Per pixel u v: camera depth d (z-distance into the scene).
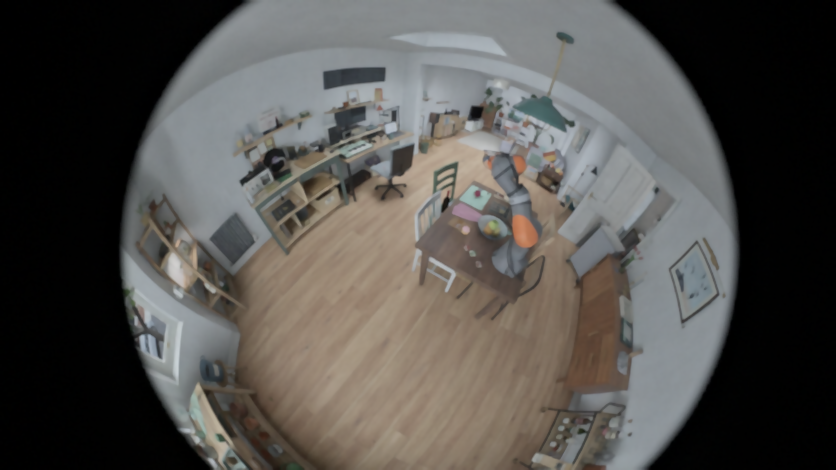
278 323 1.387
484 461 0.800
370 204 2.601
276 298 1.542
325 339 1.424
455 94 4.110
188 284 0.536
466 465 0.780
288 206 1.768
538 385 1.312
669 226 0.703
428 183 3.094
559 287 2.087
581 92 1.171
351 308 1.664
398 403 1.179
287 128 1.438
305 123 1.619
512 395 1.264
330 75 1.370
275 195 1.392
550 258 2.388
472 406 1.205
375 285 1.855
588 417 0.730
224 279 1.294
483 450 0.891
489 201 1.756
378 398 1.182
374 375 1.311
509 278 1.228
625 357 0.714
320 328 1.478
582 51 0.300
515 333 1.679
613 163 1.431
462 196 1.736
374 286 1.846
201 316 0.622
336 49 1.105
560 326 1.739
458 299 1.871
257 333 1.239
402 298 1.808
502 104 5.155
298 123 1.497
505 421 1.089
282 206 1.760
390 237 2.265
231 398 0.584
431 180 3.167
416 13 0.444
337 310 1.624
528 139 5.527
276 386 0.979
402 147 2.041
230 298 1.086
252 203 1.177
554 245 2.575
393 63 1.968
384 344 1.503
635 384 0.486
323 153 1.808
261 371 1.009
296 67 0.926
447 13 0.422
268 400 0.842
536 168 3.724
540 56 0.752
